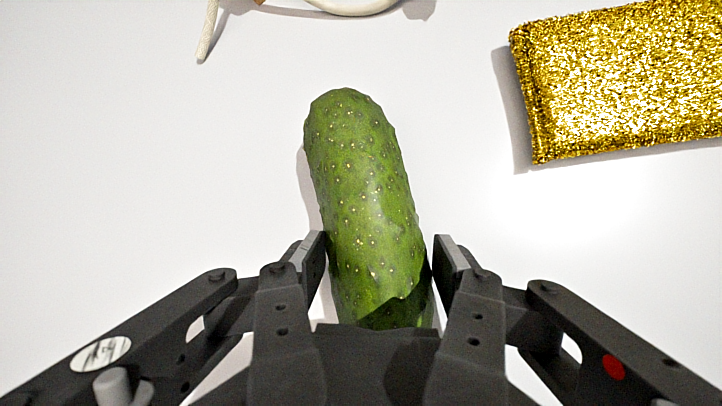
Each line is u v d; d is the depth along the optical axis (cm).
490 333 6.1
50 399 5.1
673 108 13.6
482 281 9.1
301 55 19.4
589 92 14.3
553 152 14.5
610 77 14.2
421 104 17.5
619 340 6.6
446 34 18.2
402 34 18.6
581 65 14.6
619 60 14.4
